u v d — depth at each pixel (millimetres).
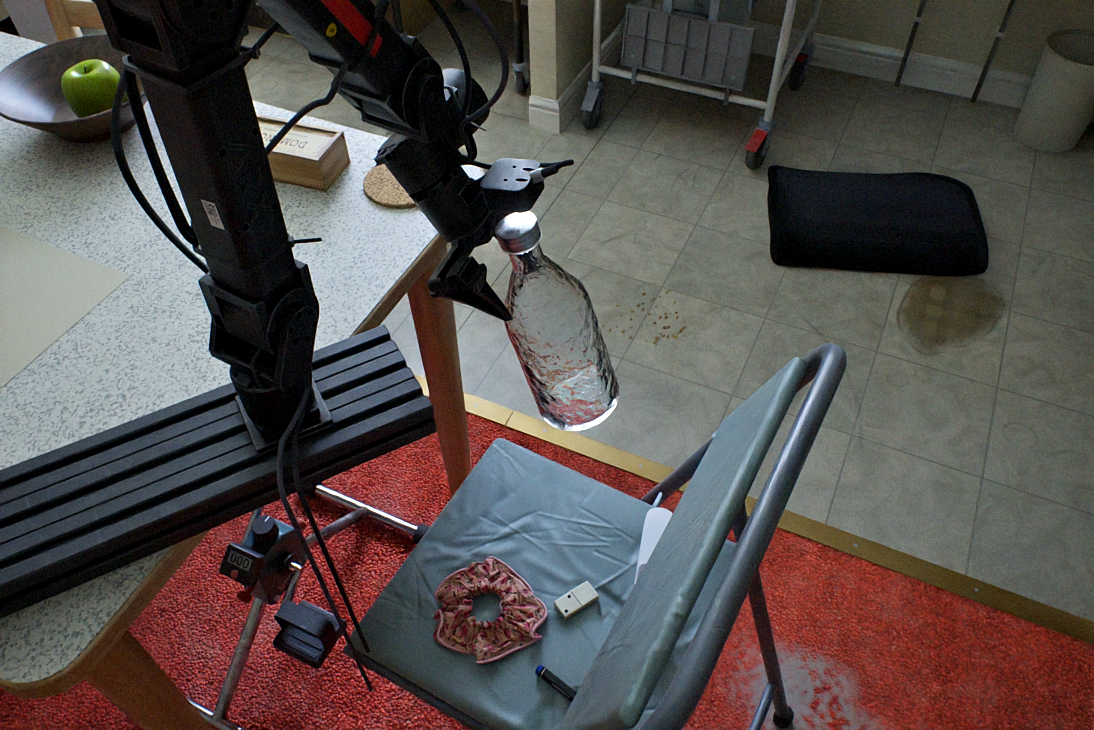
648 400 1772
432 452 1699
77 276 952
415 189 787
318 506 1622
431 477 1660
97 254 977
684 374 1817
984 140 2350
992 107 2456
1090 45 2236
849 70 2591
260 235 619
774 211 2033
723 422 913
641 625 685
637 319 1927
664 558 760
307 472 752
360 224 1002
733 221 2146
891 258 1982
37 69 1155
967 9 2346
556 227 2146
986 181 2230
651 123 2441
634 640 675
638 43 2224
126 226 1009
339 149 1051
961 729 1326
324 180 1035
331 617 1305
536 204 2209
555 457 1684
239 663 1335
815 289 1978
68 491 715
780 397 777
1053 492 1603
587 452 1686
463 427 1428
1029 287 1966
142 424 761
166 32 487
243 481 718
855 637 1428
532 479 1089
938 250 1975
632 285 2001
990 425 1709
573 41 2334
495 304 836
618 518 1048
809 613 1458
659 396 1778
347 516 1528
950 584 1483
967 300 1941
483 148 2378
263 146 590
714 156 2329
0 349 881
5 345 884
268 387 700
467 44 2759
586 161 2327
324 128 1053
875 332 1884
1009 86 2422
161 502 714
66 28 1624
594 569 1003
